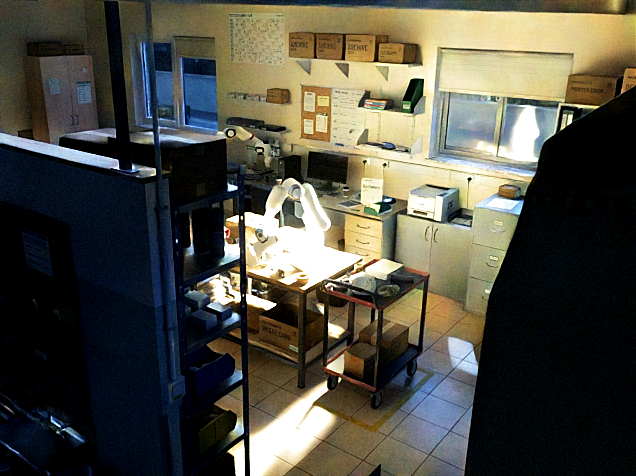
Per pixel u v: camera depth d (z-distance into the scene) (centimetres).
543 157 19.1
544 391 18.2
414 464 378.1
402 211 613.3
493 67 566.7
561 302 17.2
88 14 886.3
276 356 460.4
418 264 606.6
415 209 595.7
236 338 484.8
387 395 446.3
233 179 729.3
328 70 667.4
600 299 16.6
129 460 257.6
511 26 541.6
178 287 227.2
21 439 272.0
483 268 552.7
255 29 711.6
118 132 203.3
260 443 394.9
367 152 665.5
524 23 534.4
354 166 680.5
